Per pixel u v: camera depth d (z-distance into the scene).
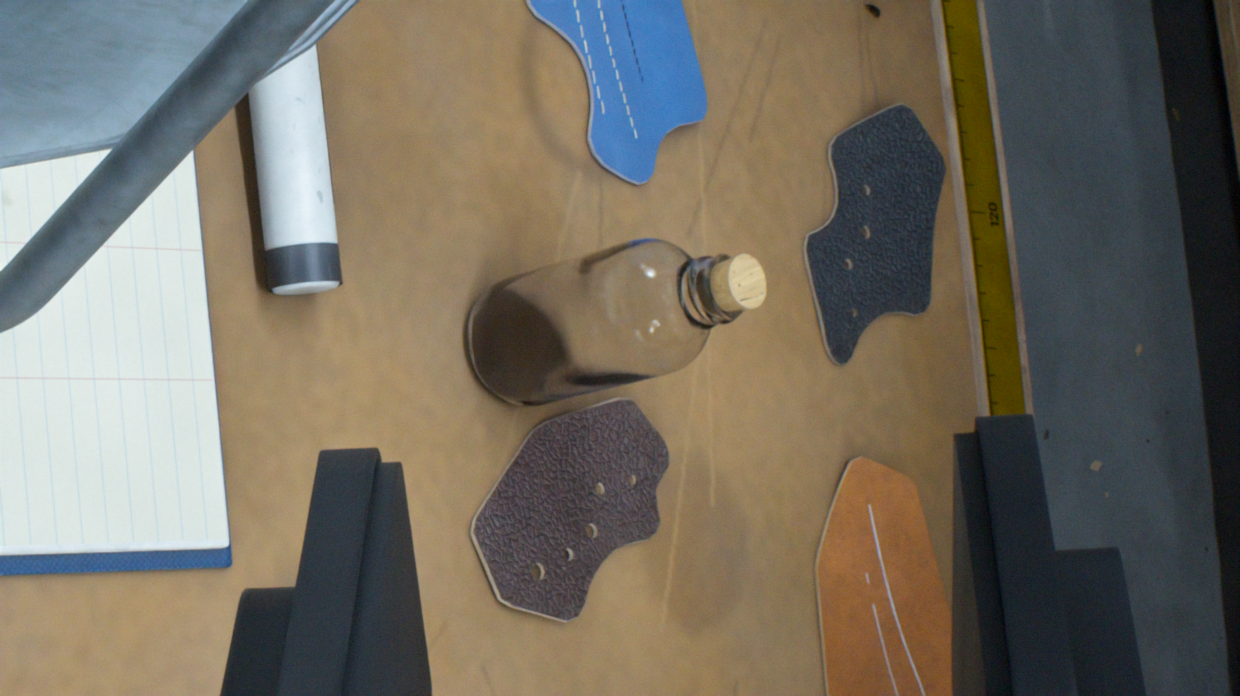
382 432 0.827
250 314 0.808
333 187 0.834
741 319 0.924
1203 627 2.467
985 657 0.216
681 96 0.921
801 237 0.949
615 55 0.911
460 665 0.827
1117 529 2.414
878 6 0.998
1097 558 0.234
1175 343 2.519
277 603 0.248
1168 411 2.493
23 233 0.759
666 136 0.920
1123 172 2.520
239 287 0.807
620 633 0.866
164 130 0.327
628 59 0.914
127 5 0.452
